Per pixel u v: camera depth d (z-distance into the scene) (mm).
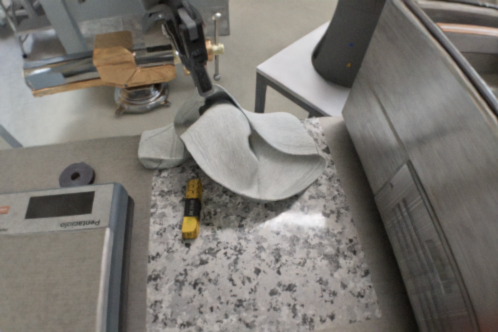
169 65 1589
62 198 358
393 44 328
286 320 346
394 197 365
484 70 413
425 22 277
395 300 359
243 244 400
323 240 404
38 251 293
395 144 351
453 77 242
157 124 1685
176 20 311
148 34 1400
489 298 213
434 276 290
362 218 424
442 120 264
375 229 415
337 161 481
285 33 2221
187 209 405
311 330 340
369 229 415
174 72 1640
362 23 625
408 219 337
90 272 283
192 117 425
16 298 263
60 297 268
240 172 390
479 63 398
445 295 273
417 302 324
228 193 443
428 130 287
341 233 410
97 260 291
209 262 385
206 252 393
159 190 445
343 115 500
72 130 1657
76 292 271
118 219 354
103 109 1752
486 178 217
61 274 281
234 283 371
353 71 714
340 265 385
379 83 372
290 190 428
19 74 1965
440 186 276
